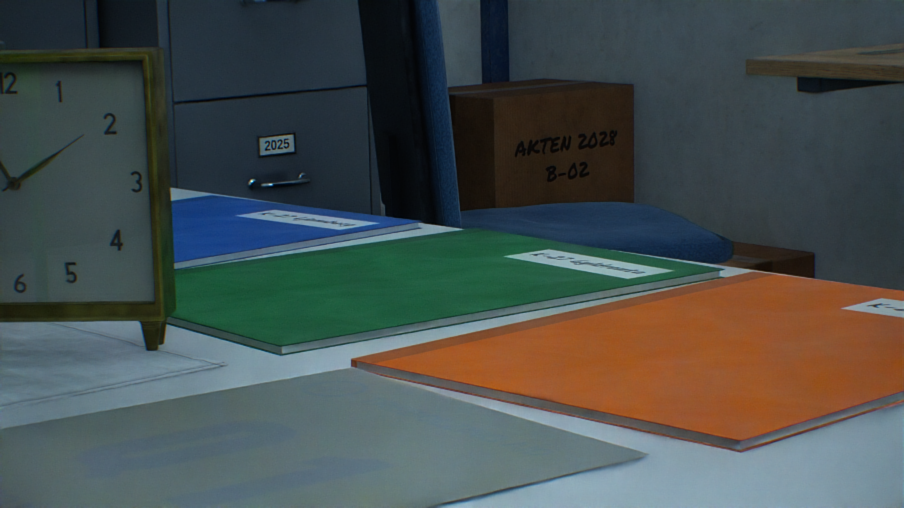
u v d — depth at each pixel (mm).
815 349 965
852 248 4072
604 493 751
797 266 3922
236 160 3518
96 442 841
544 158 4192
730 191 4291
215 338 1052
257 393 920
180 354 1010
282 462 803
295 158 3604
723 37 4248
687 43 4325
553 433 836
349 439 836
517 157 4147
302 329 1043
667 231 3210
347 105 3669
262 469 793
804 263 3934
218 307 1109
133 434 853
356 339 1035
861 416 856
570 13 4573
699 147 4339
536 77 4683
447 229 1406
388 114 3250
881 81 3252
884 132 3975
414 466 791
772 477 766
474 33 4702
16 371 980
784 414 841
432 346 993
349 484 768
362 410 885
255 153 3544
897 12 3914
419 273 1201
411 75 3034
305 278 1194
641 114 4452
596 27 4518
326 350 1015
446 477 774
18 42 3388
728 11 4229
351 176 3694
